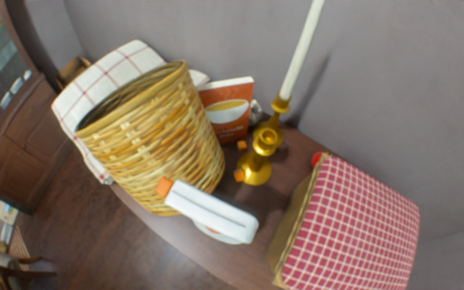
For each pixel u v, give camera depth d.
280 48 0.363
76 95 0.392
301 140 0.485
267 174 0.420
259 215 0.377
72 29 0.926
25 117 0.618
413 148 0.304
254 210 0.383
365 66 0.272
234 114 0.373
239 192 0.401
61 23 0.769
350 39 0.252
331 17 0.241
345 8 0.211
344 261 0.176
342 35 0.256
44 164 0.944
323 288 0.162
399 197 0.229
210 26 0.408
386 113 0.309
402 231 0.190
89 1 0.523
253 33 0.367
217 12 0.362
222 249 0.334
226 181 0.412
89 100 0.403
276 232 0.337
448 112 0.176
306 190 0.284
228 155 0.446
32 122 0.719
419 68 0.186
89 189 1.119
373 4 0.171
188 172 0.237
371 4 0.173
